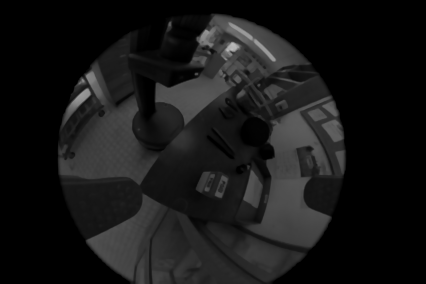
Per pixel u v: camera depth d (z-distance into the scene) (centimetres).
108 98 41.4
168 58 12.2
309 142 19.8
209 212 18.7
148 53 8.8
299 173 21.9
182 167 17.9
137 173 64.5
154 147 60.5
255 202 30.6
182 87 114.5
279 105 42.1
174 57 12.3
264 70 181.6
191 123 21.3
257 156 39.3
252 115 52.7
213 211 19.4
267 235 18.1
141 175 66.4
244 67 229.8
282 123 47.5
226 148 26.3
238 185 26.2
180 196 16.2
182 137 19.2
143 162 70.0
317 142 13.9
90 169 31.0
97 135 39.8
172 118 69.4
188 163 18.8
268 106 53.4
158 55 10.7
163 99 92.3
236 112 37.1
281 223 16.9
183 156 18.5
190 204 16.9
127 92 53.1
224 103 33.2
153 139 57.9
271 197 31.2
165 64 11.9
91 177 30.4
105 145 46.8
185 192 17.0
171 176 16.3
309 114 19.0
